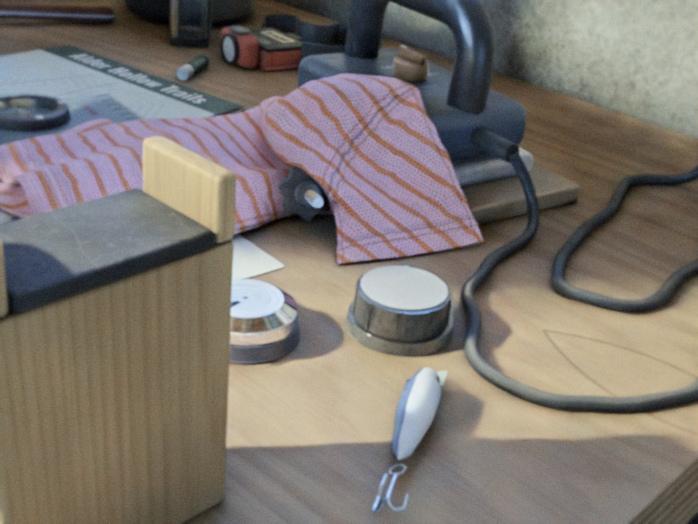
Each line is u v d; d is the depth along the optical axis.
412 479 0.352
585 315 0.474
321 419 0.379
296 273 0.485
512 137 0.586
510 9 0.831
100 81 0.724
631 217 0.589
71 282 0.248
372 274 0.445
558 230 0.561
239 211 0.516
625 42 0.766
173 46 0.831
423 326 0.423
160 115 0.669
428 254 0.518
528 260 0.522
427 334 0.427
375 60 0.639
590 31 0.784
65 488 0.274
